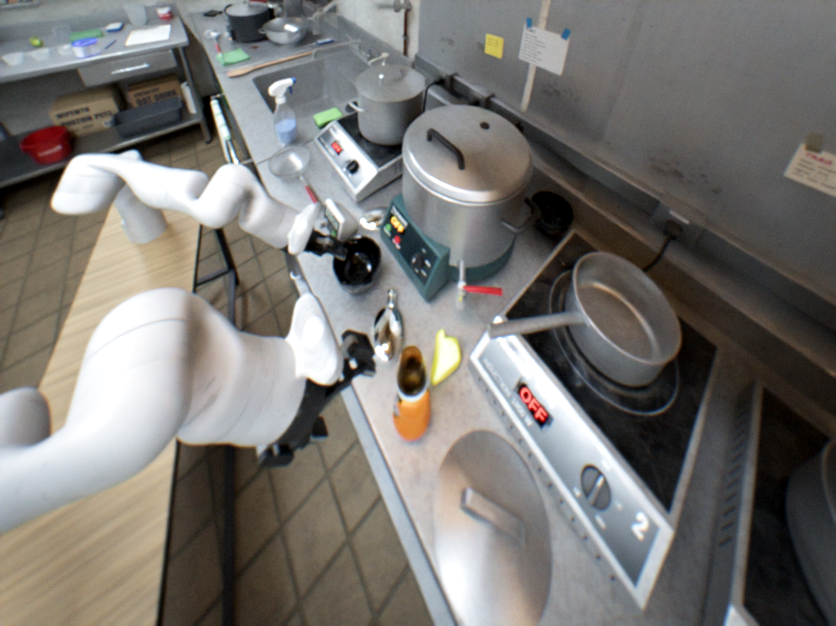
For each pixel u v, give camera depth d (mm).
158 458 645
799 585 421
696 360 628
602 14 820
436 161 764
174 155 2320
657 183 811
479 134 844
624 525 471
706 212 742
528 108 1075
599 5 820
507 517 488
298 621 852
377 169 1041
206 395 265
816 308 613
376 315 741
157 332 241
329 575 911
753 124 643
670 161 776
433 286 765
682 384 595
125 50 1925
